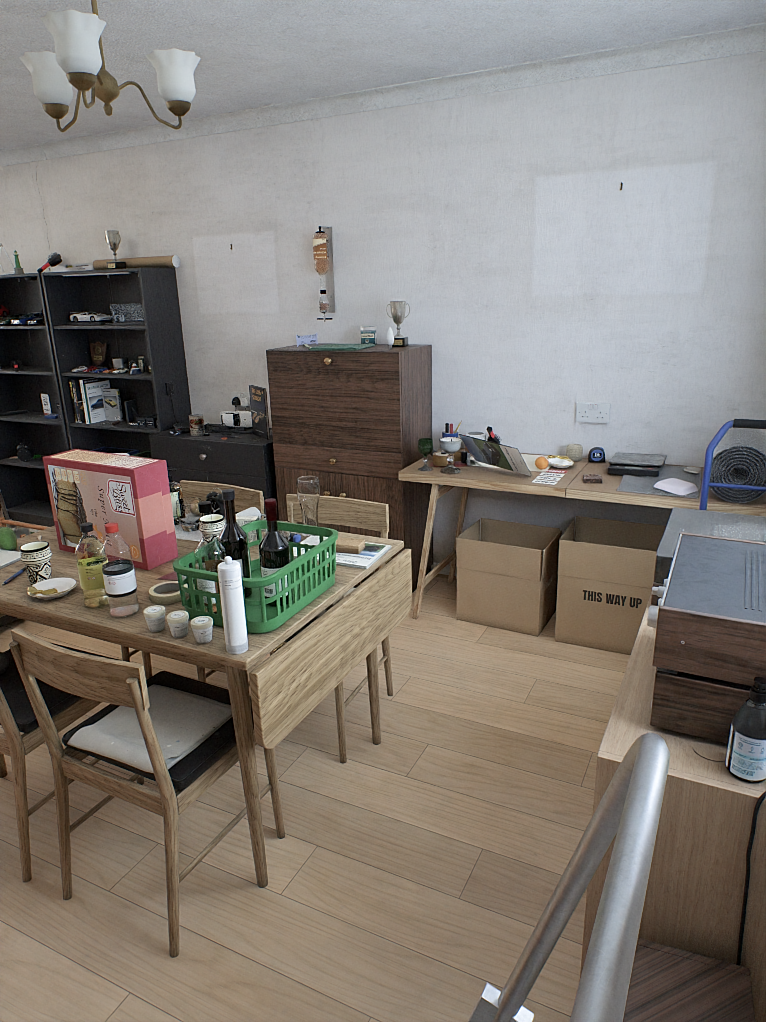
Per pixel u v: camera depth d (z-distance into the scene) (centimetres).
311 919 183.6
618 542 326.6
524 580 318.5
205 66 285.9
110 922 184.6
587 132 298.3
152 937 180.0
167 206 404.6
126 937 180.2
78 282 448.5
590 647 312.2
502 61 292.1
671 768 123.6
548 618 336.4
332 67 292.8
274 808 206.8
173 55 185.1
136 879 197.8
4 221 466.0
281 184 368.6
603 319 316.9
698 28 260.0
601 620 306.3
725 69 271.1
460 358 352.3
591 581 303.1
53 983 168.9
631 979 120.8
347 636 198.6
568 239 313.8
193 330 422.0
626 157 294.5
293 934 179.5
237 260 394.1
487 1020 77.9
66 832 187.9
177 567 176.9
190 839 211.5
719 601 128.2
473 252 334.2
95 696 158.0
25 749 192.8
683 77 277.8
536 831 210.2
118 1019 160.0
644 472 297.7
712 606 126.3
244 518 231.7
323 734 258.6
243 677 173.7
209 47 263.3
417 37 259.8
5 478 509.1
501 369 344.5
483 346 345.2
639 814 47.1
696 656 125.5
